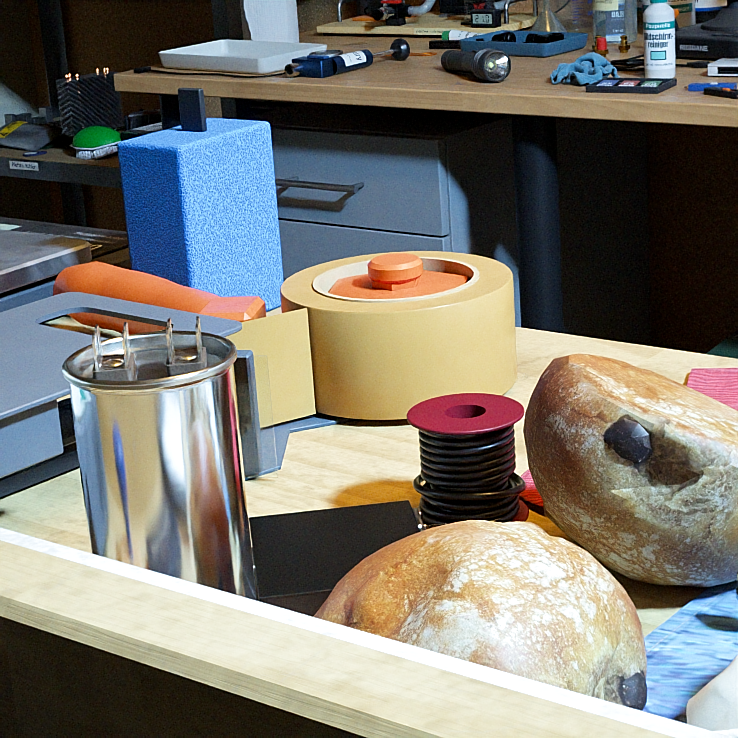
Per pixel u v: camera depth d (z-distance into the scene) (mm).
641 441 574
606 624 497
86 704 250
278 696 226
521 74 2497
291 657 234
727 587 607
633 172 2986
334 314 786
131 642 242
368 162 2628
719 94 2207
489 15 2867
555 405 593
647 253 3061
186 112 953
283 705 225
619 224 2972
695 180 3061
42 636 252
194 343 560
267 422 796
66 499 738
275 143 2732
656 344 3204
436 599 487
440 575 495
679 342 3173
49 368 718
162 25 3741
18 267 959
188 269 935
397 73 2589
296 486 734
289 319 790
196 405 523
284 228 2770
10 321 791
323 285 842
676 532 579
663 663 558
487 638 473
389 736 215
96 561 289
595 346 890
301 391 802
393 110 2796
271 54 2838
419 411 681
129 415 519
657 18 2342
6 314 802
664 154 3085
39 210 4094
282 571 608
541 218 2426
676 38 2521
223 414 532
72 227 1101
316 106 2885
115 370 531
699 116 2180
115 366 535
